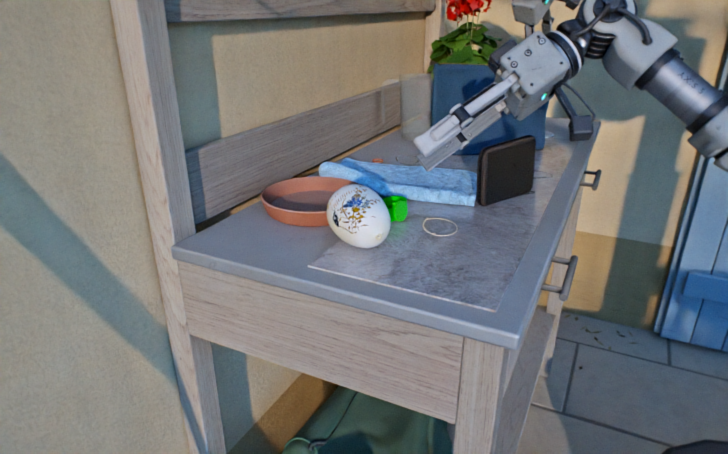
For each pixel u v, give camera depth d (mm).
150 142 671
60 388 659
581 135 629
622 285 2013
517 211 829
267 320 695
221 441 907
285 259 679
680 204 1825
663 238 1889
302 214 759
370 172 970
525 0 1184
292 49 973
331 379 682
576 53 631
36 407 634
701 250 1794
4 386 593
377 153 1151
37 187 586
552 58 612
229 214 895
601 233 1978
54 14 569
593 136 1303
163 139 672
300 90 1021
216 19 740
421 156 697
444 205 852
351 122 1163
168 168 688
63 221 622
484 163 810
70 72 597
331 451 1017
